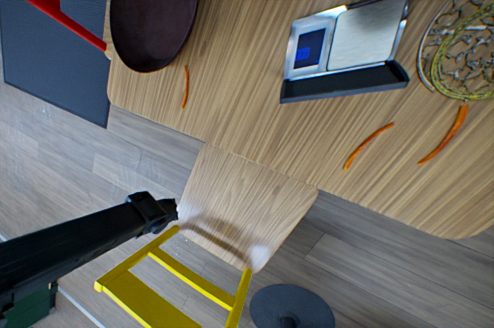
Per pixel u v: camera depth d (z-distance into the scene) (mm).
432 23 214
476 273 745
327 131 282
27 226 2372
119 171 1436
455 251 754
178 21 330
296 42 264
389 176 265
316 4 252
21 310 2113
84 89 1369
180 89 362
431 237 774
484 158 225
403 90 238
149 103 399
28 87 1639
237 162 620
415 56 227
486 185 229
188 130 377
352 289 953
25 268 175
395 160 258
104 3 1123
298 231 992
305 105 285
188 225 773
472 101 217
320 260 982
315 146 293
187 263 1383
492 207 232
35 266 181
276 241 633
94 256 248
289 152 311
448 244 758
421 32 220
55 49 1386
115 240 260
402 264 839
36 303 2259
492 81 207
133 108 419
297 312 1081
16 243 183
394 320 909
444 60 218
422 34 220
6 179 2283
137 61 361
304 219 964
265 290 1148
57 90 1490
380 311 924
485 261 726
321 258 977
